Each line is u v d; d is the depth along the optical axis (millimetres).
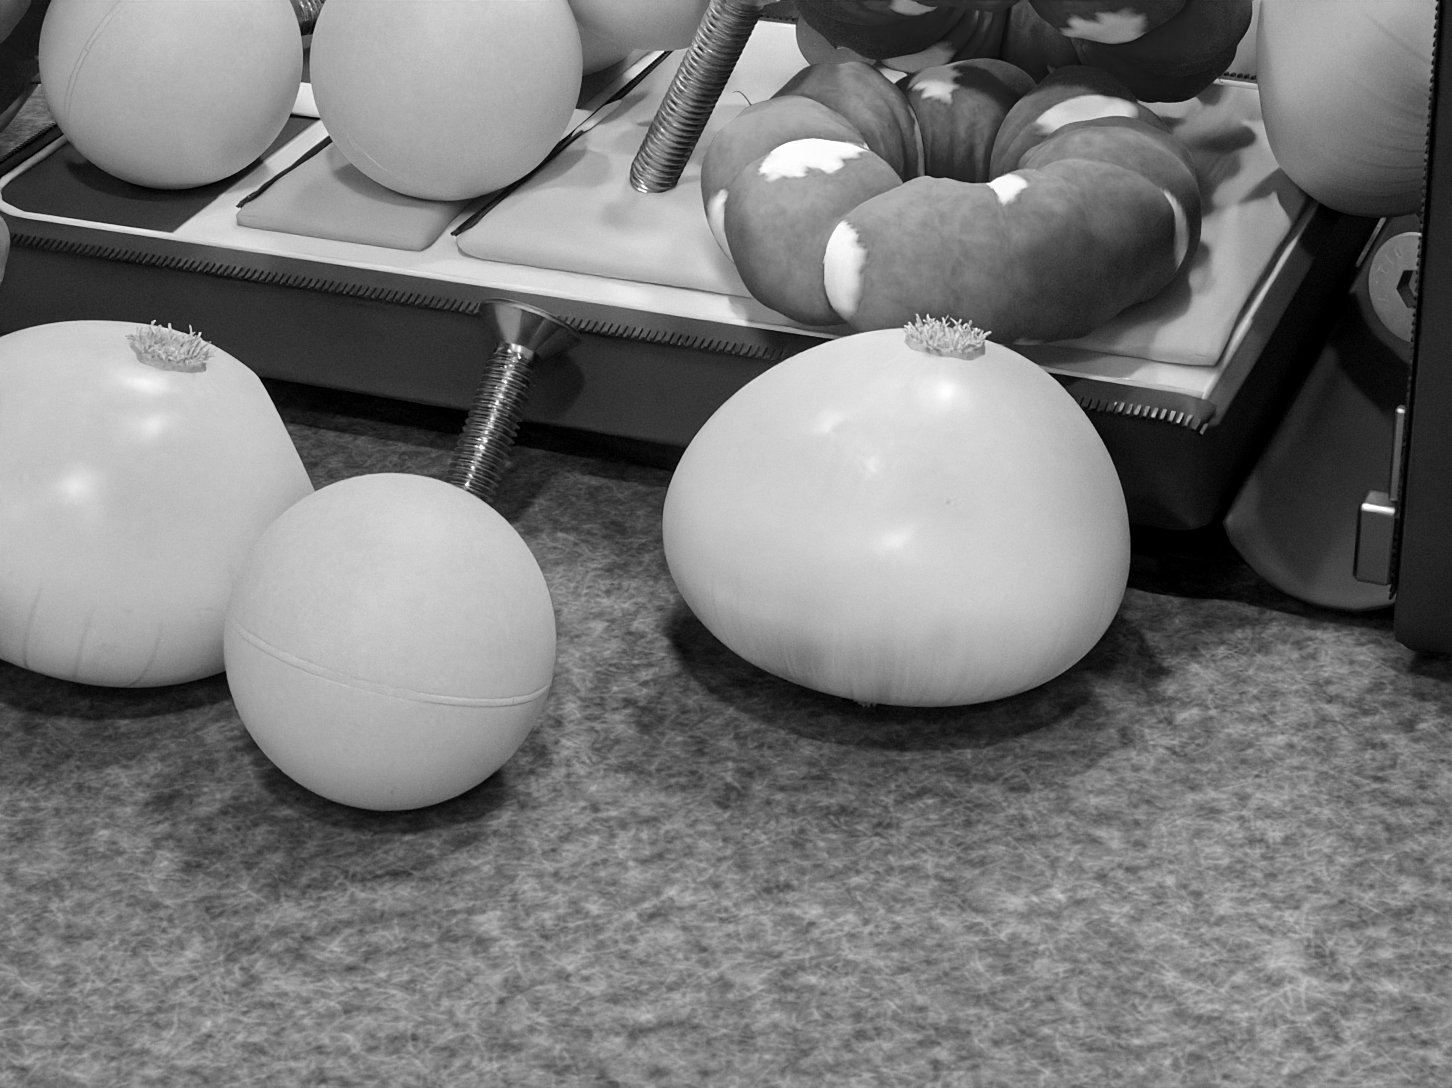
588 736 698
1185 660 721
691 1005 617
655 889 650
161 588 678
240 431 693
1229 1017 611
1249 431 761
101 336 701
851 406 671
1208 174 818
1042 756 689
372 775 646
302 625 638
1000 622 659
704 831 667
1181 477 728
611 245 786
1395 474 696
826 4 796
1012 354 694
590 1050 606
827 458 664
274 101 822
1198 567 757
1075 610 668
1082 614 671
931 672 662
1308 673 716
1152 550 753
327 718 640
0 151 985
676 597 748
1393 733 694
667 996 620
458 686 640
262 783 684
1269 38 778
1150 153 744
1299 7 766
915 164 777
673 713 706
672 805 675
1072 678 716
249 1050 606
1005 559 658
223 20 807
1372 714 701
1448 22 645
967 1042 606
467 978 625
